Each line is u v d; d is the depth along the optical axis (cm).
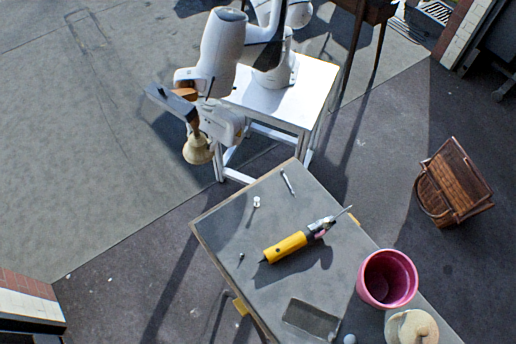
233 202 88.1
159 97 56.5
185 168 180.5
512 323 135.9
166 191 172.2
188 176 177.8
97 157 182.7
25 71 226.0
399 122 205.4
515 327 134.8
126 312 136.7
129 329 132.7
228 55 58.4
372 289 74.8
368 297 63.5
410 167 185.9
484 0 187.6
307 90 116.8
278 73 111.4
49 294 133.2
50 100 208.3
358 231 84.4
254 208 87.3
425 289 146.3
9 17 272.4
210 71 60.2
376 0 172.3
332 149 191.0
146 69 226.2
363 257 80.5
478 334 133.7
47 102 207.2
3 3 288.9
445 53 235.9
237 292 77.7
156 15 267.5
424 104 216.3
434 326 62.4
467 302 142.3
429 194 162.4
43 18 269.1
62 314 133.6
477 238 161.3
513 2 180.3
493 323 136.3
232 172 164.0
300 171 94.2
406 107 213.5
